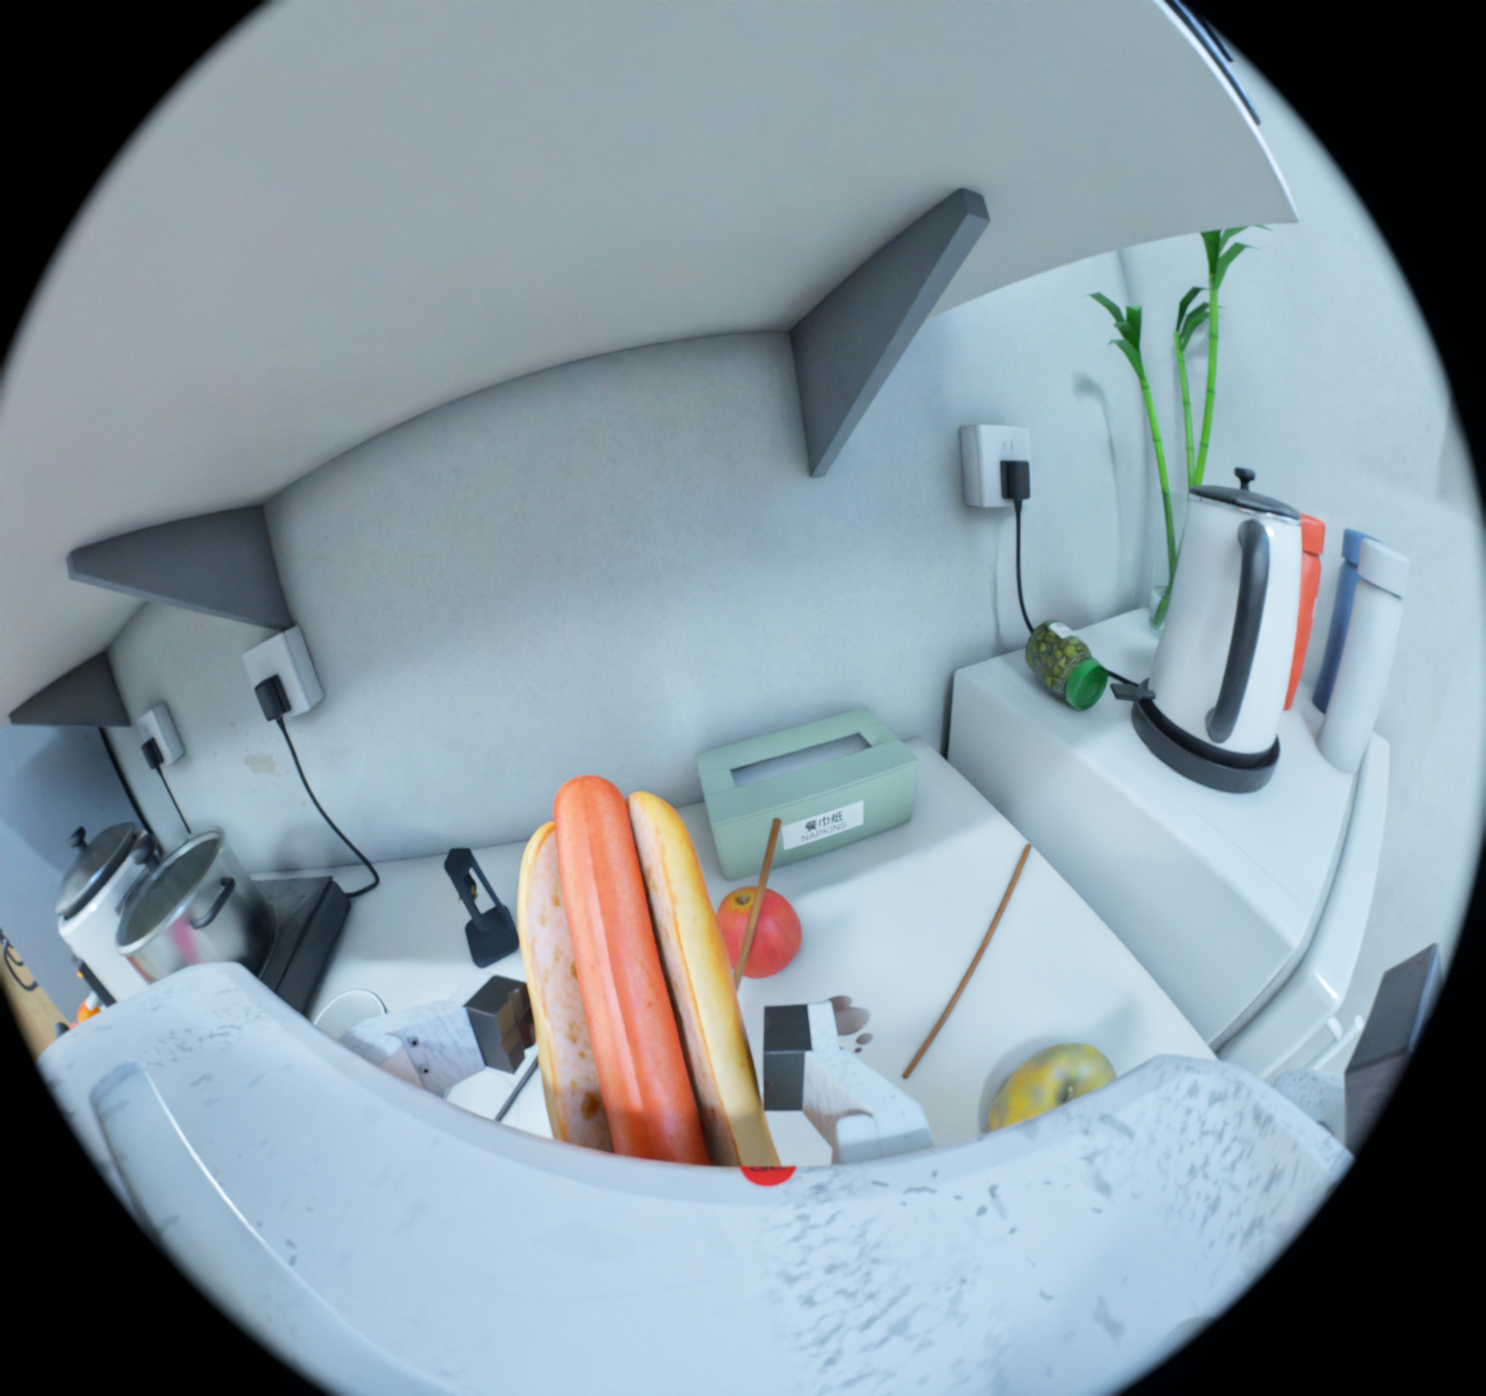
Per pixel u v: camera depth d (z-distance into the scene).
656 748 0.470
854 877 0.364
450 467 0.331
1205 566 0.199
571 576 0.391
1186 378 0.309
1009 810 0.407
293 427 0.185
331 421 0.215
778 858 0.387
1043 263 0.159
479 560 0.367
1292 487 0.203
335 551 0.325
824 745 0.456
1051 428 0.421
